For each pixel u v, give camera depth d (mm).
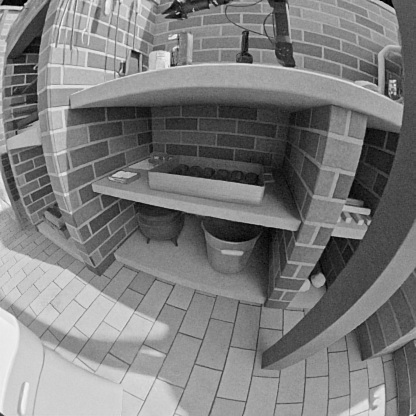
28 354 72
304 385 305
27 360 64
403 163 118
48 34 246
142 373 371
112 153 762
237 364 434
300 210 495
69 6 227
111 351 422
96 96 420
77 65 419
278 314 628
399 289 313
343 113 298
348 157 336
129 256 853
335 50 548
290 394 285
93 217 698
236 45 704
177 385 349
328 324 202
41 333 357
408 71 74
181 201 557
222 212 530
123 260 851
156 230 821
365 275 161
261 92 350
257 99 483
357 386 204
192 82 344
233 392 328
